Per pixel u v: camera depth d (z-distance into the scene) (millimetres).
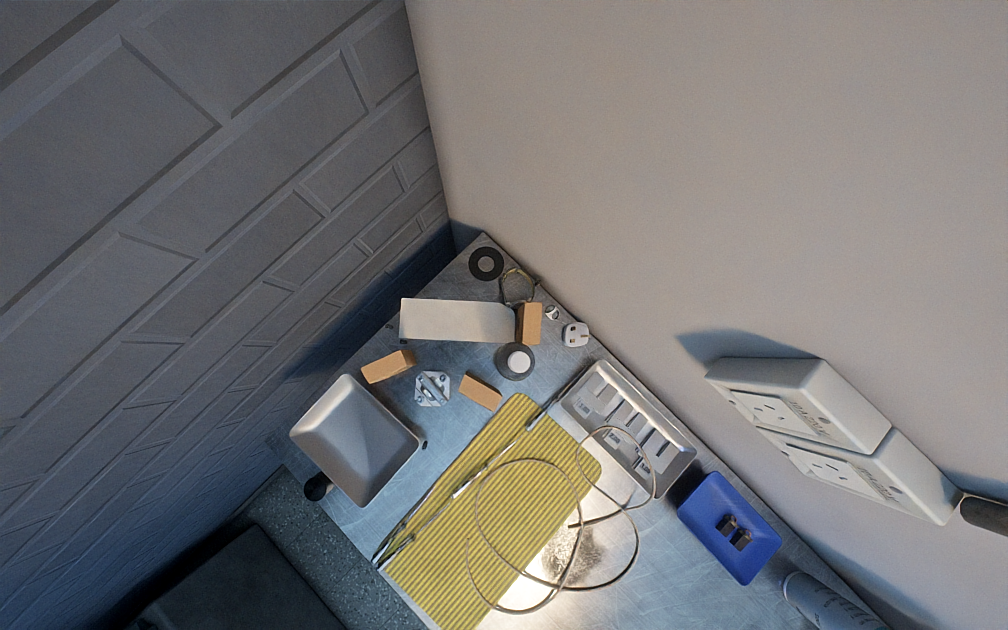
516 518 456
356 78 259
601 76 167
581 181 246
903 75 90
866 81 97
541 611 442
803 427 212
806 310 178
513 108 241
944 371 142
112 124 169
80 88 150
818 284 161
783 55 108
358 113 287
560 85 192
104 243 209
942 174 99
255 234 303
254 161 248
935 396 154
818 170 125
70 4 129
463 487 449
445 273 511
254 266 334
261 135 236
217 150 221
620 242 267
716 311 239
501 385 486
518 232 422
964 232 104
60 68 140
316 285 455
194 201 235
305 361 635
